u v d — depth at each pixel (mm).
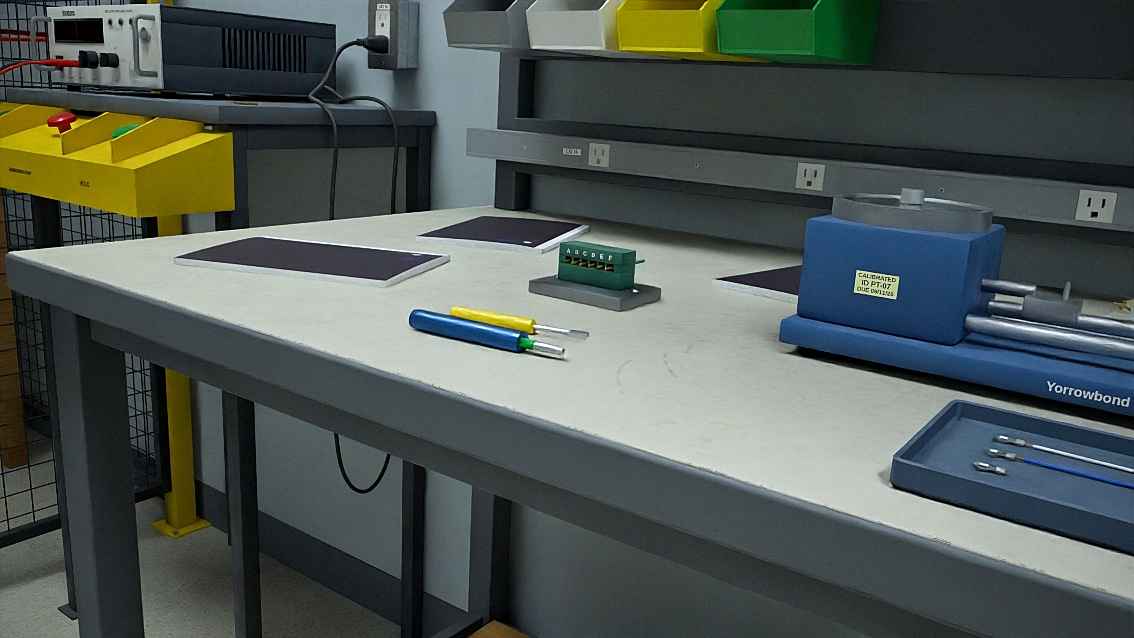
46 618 1742
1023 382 573
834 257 647
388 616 1809
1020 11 925
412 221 1222
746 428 509
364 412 593
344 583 1876
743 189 1152
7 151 1302
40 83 2185
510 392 547
